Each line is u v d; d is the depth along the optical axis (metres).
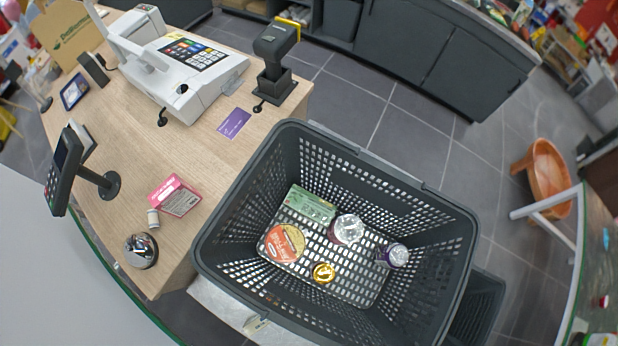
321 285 0.509
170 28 0.765
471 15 0.921
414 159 1.407
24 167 1.349
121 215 0.424
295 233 0.483
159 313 0.939
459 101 1.415
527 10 0.821
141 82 0.516
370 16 1.375
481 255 1.044
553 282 0.772
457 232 0.375
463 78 1.260
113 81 0.636
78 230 0.454
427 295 0.340
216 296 0.495
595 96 1.359
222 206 0.373
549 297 0.717
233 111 0.557
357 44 1.638
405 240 0.529
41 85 0.679
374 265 0.531
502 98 1.125
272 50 0.429
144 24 0.635
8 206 0.234
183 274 0.456
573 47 1.424
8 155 1.410
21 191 0.315
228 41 2.008
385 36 1.432
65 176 0.296
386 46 1.493
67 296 0.226
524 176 1.287
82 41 0.678
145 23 0.637
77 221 0.495
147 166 0.486
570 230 0.947
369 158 0.418
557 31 1.577
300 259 0.545
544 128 1.530
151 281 0.359
